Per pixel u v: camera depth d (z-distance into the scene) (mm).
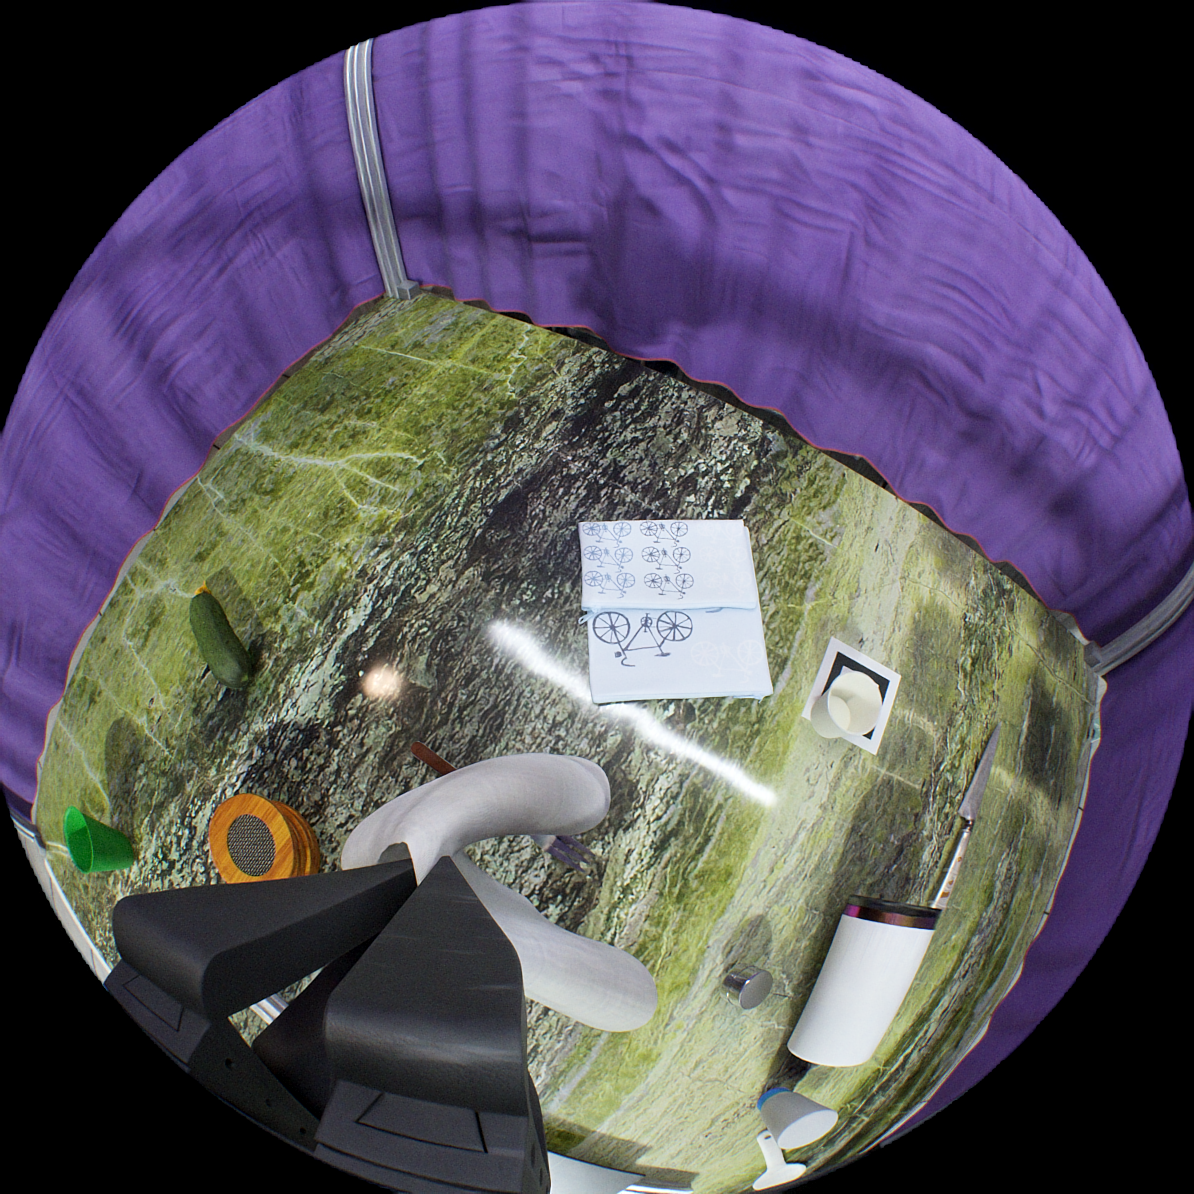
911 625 556
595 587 545
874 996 316
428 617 551
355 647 536
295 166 438
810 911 436
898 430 570
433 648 538
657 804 482
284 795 471
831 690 507
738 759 499
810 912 436
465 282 731
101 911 365
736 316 578
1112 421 300
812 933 427
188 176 273
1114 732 452
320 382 696
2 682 330
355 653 533
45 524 380
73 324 268
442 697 518
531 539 588
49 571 414
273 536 589
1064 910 359
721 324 594
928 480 577
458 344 720
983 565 593
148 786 456
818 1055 306
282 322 641
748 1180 267
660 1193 256
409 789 481
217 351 553
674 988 409
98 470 448
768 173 381
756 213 435
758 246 475
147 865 415
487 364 701
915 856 452
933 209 292
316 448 643
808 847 463
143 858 418
